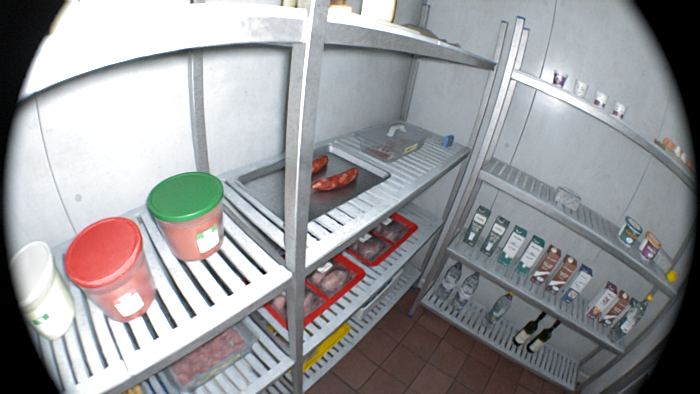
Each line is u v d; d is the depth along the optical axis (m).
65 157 0.398
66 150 0.395
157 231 0.535
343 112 1.158
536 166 1.151
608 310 0.894
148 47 0.168
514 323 1.498
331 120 1.123
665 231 0.706
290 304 0.592
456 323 1.446
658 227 0.739
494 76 1.070
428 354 1.459
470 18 1.075
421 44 0.498
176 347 0.340
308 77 0.325
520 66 0.974
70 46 0.107
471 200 1.381
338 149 0.964
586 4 0.668
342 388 1.239
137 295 0.342
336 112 1.123
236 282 0.474
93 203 0.505
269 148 0.938
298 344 0.700
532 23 0.895
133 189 0.596
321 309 0.940
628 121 0.751
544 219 1.202
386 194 0.811
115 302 0.304
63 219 0.435
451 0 1.088
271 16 0.246
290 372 1.077
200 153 0.658
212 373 0.622
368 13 0.532
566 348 1.264
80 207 0.474
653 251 0.656
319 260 0.581
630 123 0.746
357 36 0.358
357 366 1.360
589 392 1.015
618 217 0.909
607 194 0.929
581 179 1.009
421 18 1.165
